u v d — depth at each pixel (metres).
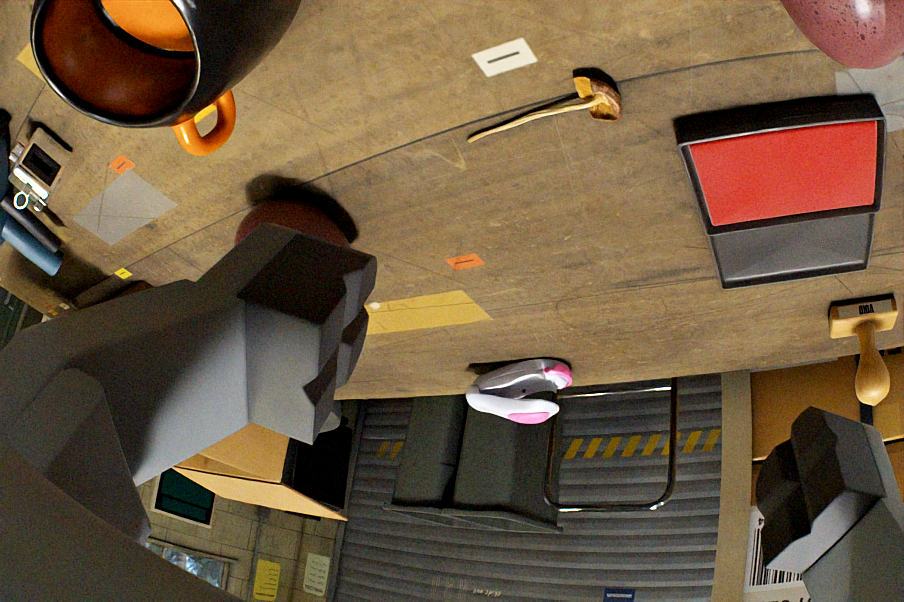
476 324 0.439
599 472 2.557
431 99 0.235
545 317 0.412
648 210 0.281
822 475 0.054
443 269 0.370
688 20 0.170
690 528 2.193
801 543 0.054
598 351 0.453
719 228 0.262
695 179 0.244
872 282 0.288
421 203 0.308
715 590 0.392
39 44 0.127
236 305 0.050
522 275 0.363
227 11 0.134
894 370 0.374
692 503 2.243
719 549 0.409
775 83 0.183
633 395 2.631
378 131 0.258
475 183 0.286
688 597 2.046
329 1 0.188
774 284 0.319
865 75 0.156
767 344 0.396
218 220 0.349
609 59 0.198
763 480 0.068
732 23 0.164
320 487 2.340
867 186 0.199
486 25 0.193
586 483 2.573
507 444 1.900
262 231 0.061
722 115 0.206
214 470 0.632
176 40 0.192
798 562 0.056
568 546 2.472
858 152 0.183
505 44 0.201
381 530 3.074
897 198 0.213
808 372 0.432
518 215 0.305
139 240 0.387
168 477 2.444
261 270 0.055
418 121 0.249
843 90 0.170
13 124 0.252
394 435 3.315
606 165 0.256
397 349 0.511
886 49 0.093
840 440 0.055
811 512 0.053
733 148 0.208
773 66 0.176
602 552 2.373
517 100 0.228
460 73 0.219
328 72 0.225
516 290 0.382
